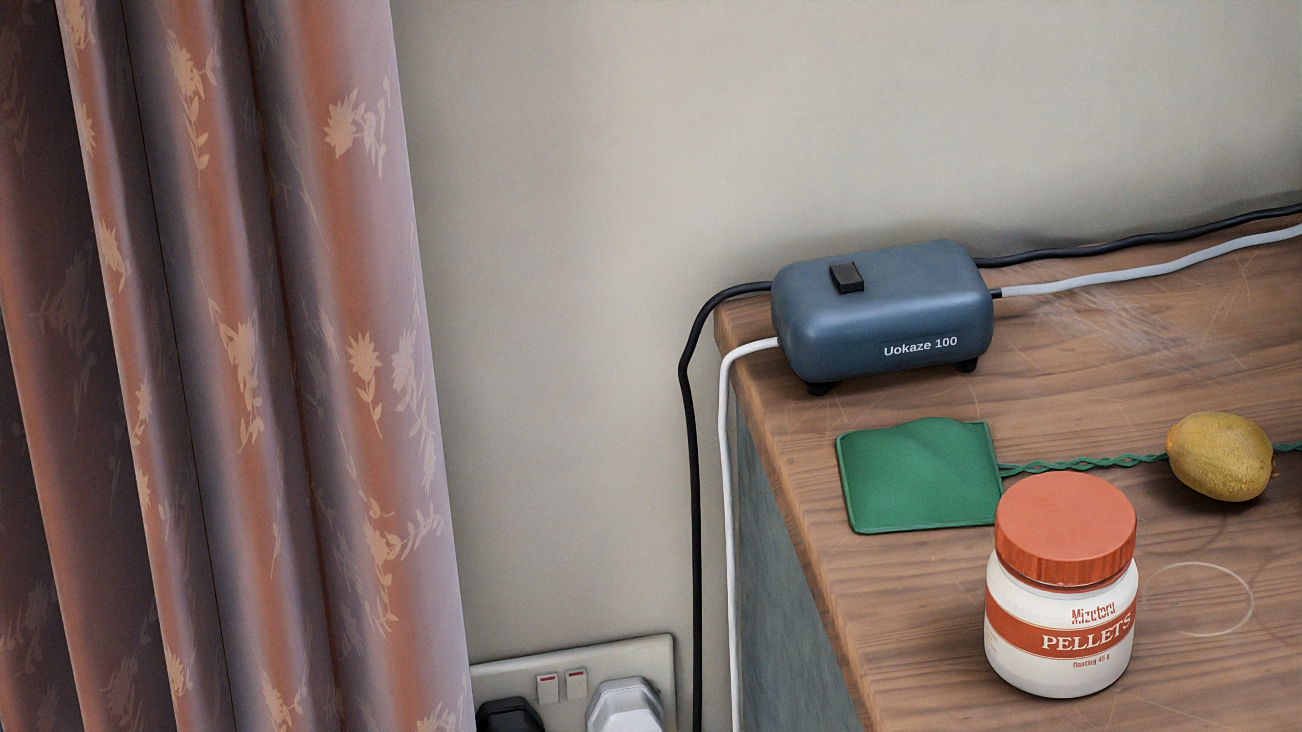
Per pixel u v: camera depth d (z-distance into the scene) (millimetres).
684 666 1960
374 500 1637
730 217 1757
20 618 1690
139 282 1550
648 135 1712
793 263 1699
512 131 1691
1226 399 1675
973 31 1716
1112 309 1742
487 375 1788
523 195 1718
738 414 1803
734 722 1897
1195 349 1711
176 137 1505
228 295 1530
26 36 1499
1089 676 1484
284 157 1585
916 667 1516
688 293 1783
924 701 1497
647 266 1766
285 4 1466
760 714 1891
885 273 1685
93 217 1517
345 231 1521
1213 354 1707
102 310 1646
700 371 1820
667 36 1676
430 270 1736
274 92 1562
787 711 1794
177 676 1677
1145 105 1771
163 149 1549
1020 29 1721
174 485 1648
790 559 1709
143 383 1557
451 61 1657
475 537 1860
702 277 1779
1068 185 1794
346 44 1470
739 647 1960
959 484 1597
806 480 1632
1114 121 1773
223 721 1810
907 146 1753
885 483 1606
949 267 1687
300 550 1721
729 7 1673
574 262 1753
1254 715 1482
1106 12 1727
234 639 1780
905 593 1559
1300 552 1574
